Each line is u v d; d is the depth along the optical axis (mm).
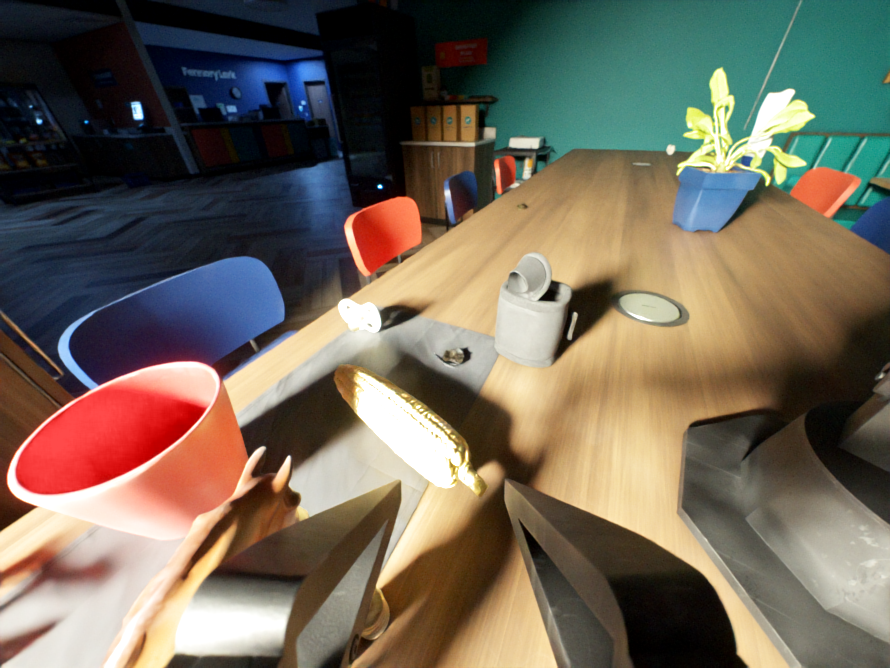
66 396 996
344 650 77
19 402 907
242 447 252
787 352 384
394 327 445
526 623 187
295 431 303
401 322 455
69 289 2615
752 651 175
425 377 360
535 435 295
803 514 187
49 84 7077
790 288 516
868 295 492
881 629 168
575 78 2943
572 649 77
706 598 55
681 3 2418
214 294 724
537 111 3216
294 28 8145
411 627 187
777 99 618
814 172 1640
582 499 246
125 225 4151
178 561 87
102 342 551
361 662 175
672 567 60
